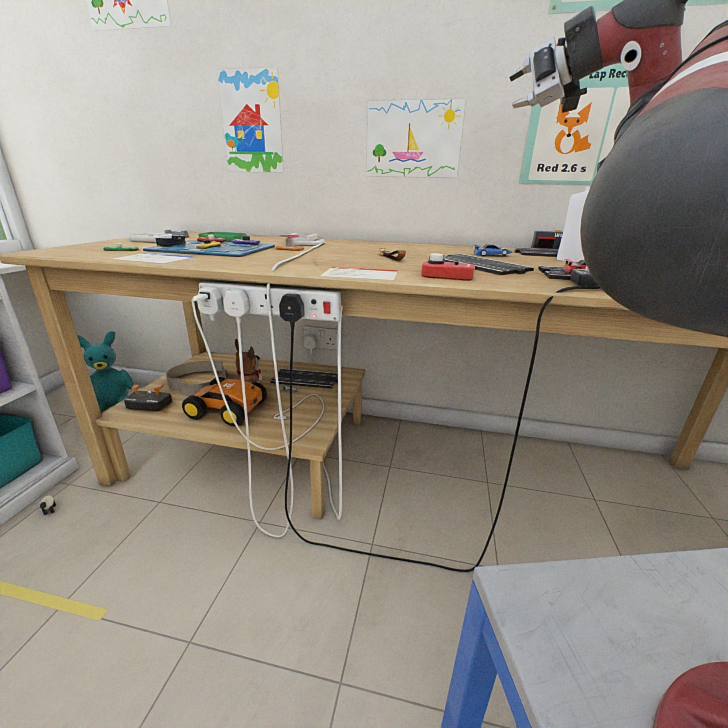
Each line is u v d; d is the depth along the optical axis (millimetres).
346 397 1290
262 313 815
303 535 1057
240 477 1264
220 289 812
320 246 1166
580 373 1387
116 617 844
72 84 1355
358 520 1110
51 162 1492
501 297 695
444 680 750
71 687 725
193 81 1268
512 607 327
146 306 1670
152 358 1781
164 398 1198
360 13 1102
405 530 1081
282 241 1258
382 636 821
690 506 1192
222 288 811
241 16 1166
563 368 1392
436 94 1142
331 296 766
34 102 1410
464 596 907
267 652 787
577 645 300
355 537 1055
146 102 1326
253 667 762
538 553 1022
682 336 692
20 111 1435
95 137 1414
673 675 283
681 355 1290
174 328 1686
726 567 368
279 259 929
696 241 177
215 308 804
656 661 291
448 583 937
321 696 721
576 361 1372
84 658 770
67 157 1469
